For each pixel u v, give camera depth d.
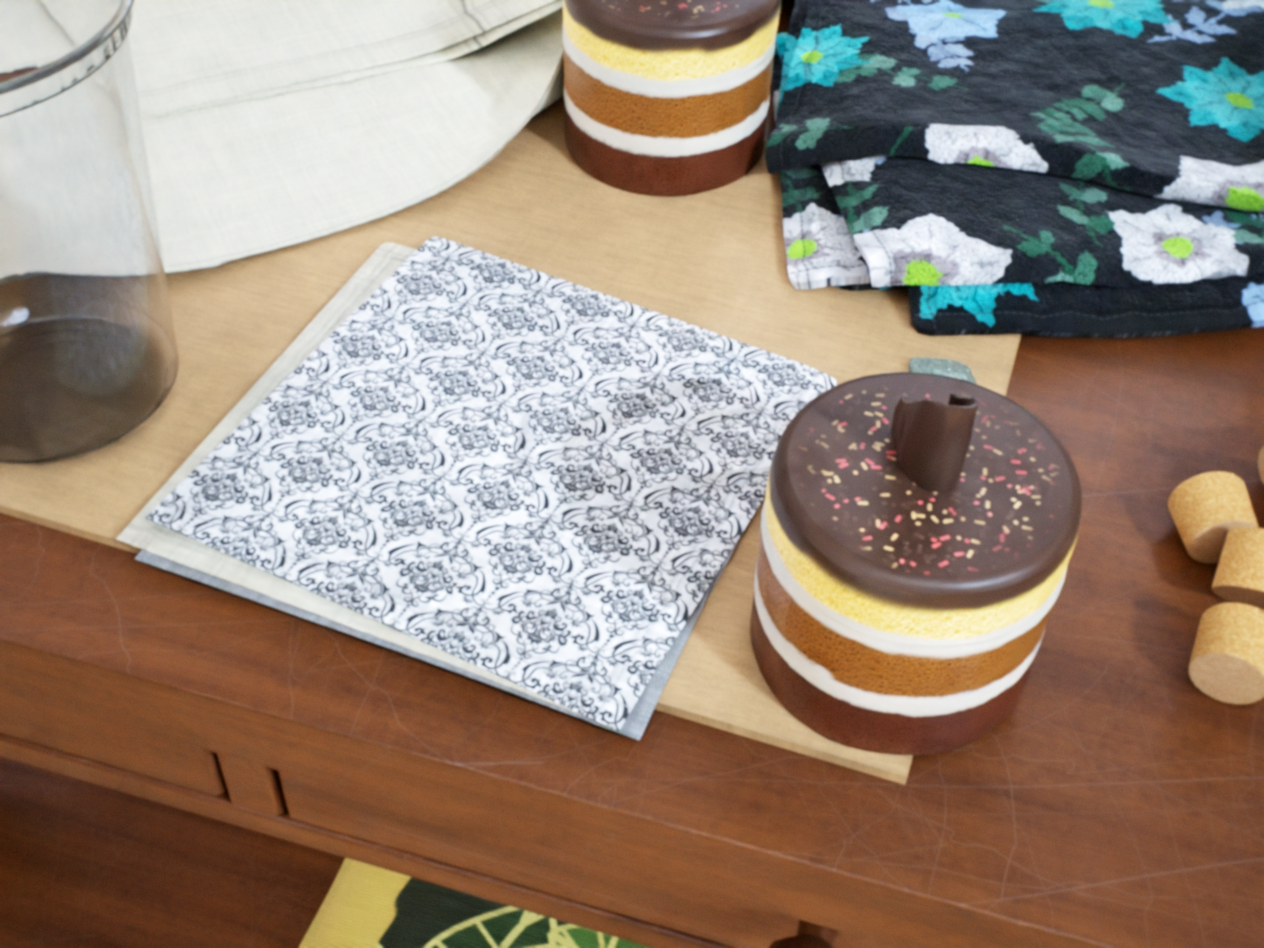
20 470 0.508
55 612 0.472
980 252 0.568
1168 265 0.574
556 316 0.565
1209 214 0.596
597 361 0.548
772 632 0.438
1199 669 0.457
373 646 0.467
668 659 0.459
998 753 0.447
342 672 0.460
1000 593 0.391
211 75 0.670
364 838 0.568
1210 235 0.585
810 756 0.444
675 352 0.553
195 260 0.581
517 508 0.497
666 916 0.542
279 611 0.475
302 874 0.986
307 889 0.979
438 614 0.465
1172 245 0.581
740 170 0.632
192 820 1.011
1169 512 0.517
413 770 0.447
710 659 0.462
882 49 0.657
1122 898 0.415
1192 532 0.490
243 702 0.451
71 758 0.595
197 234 0.595
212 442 0.515
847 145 0.607
